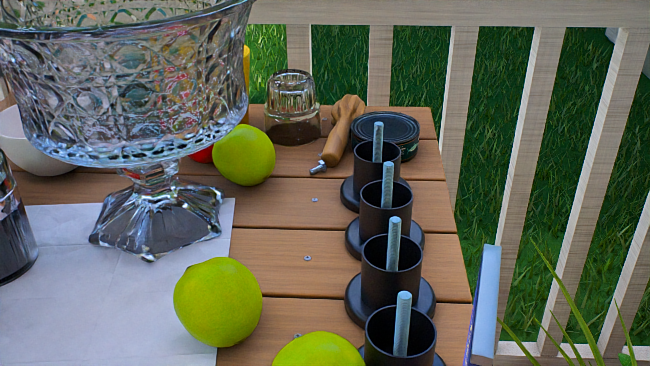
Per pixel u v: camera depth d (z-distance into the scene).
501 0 0.843
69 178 0.699
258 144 0.651
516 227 1.055
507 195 1.034
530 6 0.845
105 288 0.539
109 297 0.529
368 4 0.856
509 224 1.052
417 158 0.733
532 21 0.856
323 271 0.557
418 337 0.445
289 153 0.746
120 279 0.549
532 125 0.947
